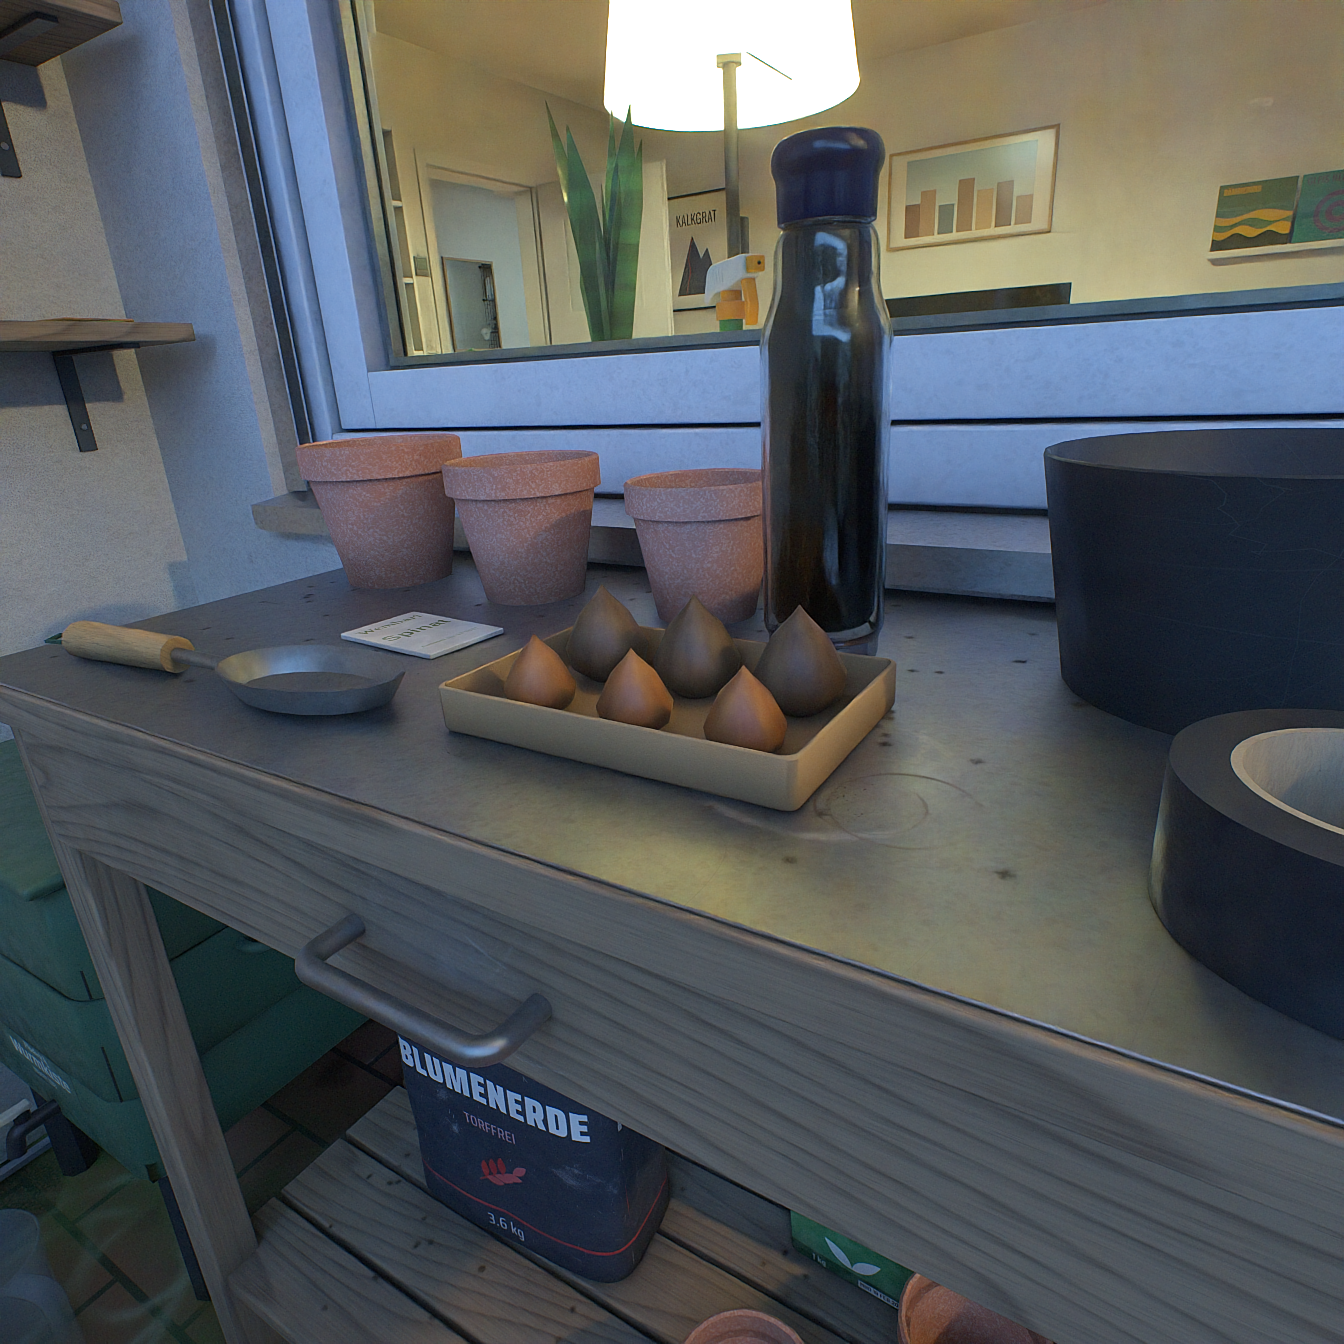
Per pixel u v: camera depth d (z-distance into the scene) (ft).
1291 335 1.766
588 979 1.103
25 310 3.297
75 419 3.472
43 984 2.576
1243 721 0.931
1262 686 1.157
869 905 0.913
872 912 0.902
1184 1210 0.754
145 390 3.698
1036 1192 0.833
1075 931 0.855
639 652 1.547
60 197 3.343
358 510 2.326
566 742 1.280
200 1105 2.434
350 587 2.486
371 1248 2.652
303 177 3.094
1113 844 1.000
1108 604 1.281
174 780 1.479
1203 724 0.930
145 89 3.080
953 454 2.152
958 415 2.162
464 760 1.316
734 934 0.890
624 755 1.225
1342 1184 0.635
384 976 1.385
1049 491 1.393
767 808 1.124
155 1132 2.436
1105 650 1.317
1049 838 1.019
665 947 0.947
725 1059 1.012
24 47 3.031
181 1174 2.432
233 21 2.968
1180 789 0.816
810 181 1.304
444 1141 2.608
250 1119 3.788
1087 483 1.246
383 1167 2.924
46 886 2.314
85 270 3.450
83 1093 2.782
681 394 2.560
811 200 1.313
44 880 2.318
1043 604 1.946
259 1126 3.749
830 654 1.338
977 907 0.900
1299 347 1.765
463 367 2.979
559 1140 2.325
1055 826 1.044
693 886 0.964
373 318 3.235
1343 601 1.069
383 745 1.387
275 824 1.336
